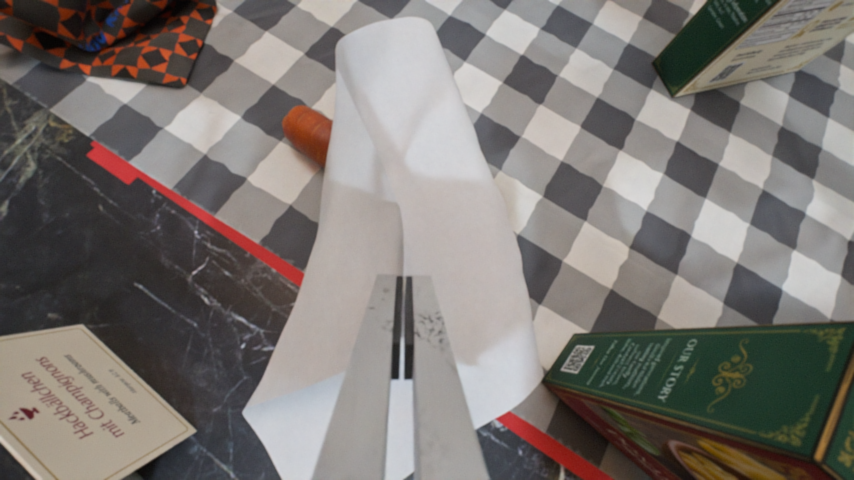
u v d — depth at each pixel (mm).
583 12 276
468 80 245
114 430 142
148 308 182
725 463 91
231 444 167
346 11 255
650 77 261
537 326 196
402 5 262
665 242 219
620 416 127
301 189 209
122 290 184
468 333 171
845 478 61
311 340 133
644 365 122
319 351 129
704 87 253
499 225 175
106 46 224
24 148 203
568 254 211
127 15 218
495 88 245
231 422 169
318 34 246
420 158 182
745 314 209
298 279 193
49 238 188
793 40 225
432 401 54
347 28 250
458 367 172
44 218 191
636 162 236
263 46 238
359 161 123
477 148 189
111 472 129
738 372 88
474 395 168
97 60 221
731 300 211
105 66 218
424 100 185
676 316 205
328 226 138
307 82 233
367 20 254
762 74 261
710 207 230
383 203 113
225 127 217
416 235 183
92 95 216
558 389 168
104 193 199
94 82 219
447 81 193
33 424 126
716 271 216
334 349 124
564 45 264
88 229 192
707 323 205
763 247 225
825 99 270
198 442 166
